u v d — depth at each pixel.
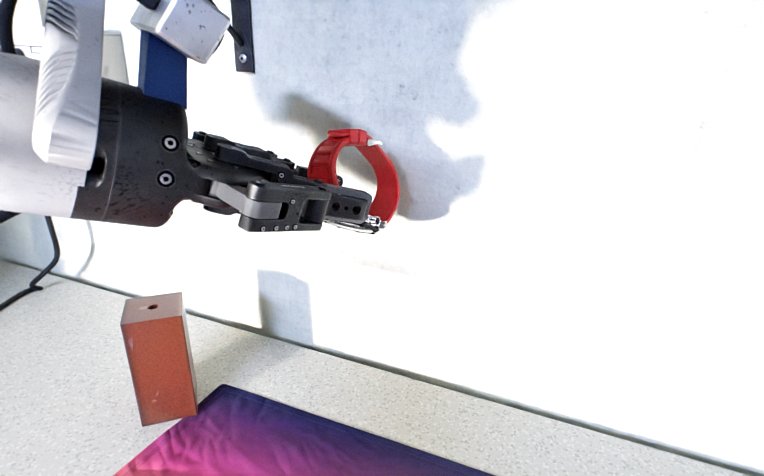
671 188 0.354
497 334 0.451
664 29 0.324
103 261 0.645
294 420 0.424
